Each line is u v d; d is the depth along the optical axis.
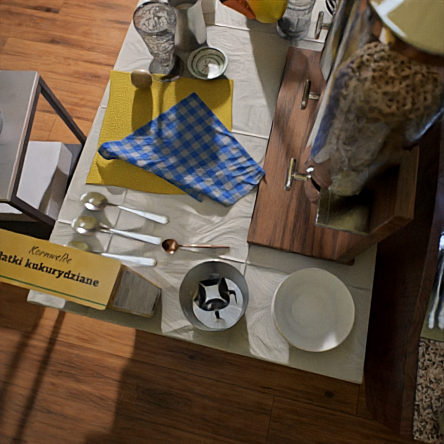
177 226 0.773
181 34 0.861
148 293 0.636
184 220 0.776
